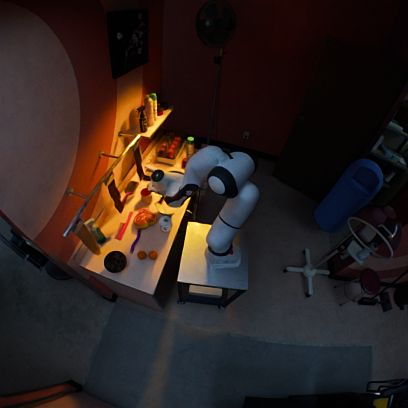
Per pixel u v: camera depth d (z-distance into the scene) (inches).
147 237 47.06
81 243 40.68
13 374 36.23
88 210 41.26
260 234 90.52
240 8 65.13
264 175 115.86
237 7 65.03
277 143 115.92
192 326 63.12
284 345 60.41
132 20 31.04
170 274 74.61
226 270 45.30
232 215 30.58
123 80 39.34
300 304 71.01
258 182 111.55
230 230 33.08
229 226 32.15
